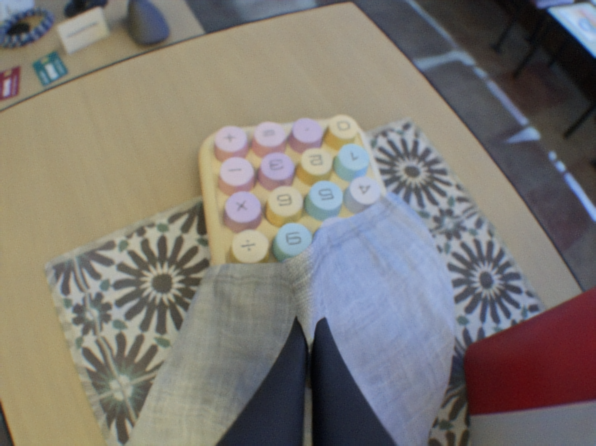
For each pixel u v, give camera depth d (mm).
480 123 1735
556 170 1677
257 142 204
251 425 69
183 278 192
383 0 2087
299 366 89
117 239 197
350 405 76
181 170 220
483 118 1753
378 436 67
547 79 1985
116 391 165
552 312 125
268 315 138
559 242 1501
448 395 179
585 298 109
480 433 159
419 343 145
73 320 176
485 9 2221
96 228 199
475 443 162
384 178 230
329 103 253
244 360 144
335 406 76
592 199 1633
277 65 263
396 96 263
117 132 227
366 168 207
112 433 156
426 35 1983
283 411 73
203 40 268
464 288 205
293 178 214
